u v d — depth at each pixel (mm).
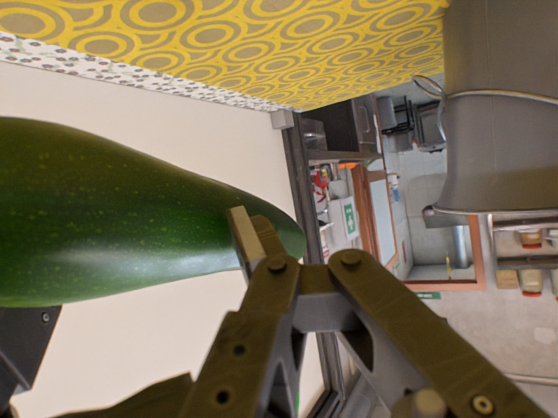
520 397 54
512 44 309
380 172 4087
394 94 4377
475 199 348
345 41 435
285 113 758
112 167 88
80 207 78
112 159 90
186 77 465
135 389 422
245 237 107
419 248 6093
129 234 90
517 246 2906
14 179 69
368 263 87
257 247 101
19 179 69
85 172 81
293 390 80
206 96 569
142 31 326
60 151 78
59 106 379
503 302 3023
